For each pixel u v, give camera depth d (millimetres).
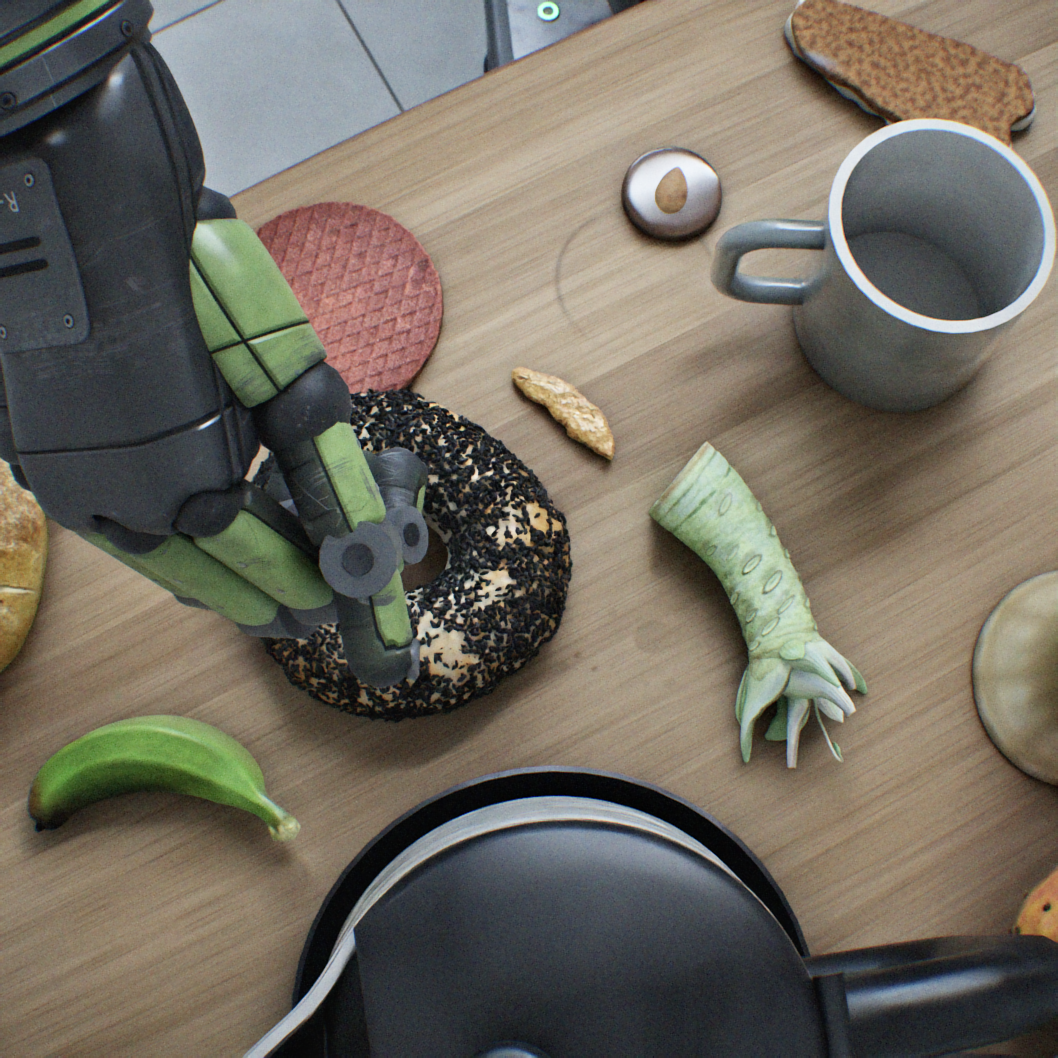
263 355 338
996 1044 556
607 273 630
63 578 602
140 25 328
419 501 401
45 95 317
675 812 559
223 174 1626
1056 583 588
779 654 565
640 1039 346
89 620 598
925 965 371
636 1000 348
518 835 363
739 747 584
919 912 568
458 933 354
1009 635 580
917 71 639
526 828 364
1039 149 643
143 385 331
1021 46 655
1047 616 568
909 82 637
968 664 591
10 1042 558
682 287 628
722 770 582
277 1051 363
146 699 590
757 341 622
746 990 351
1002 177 552
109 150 321
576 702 589
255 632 392
